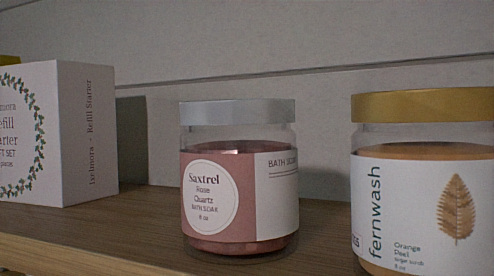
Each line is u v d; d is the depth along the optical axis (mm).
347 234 288
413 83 361
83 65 423
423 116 174
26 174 422
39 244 295
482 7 332
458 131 345
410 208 177
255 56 443
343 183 398
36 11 642
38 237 302
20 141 424
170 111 508
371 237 192
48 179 407
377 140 379
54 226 332
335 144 400
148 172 532
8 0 681
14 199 433
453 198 171
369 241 194
